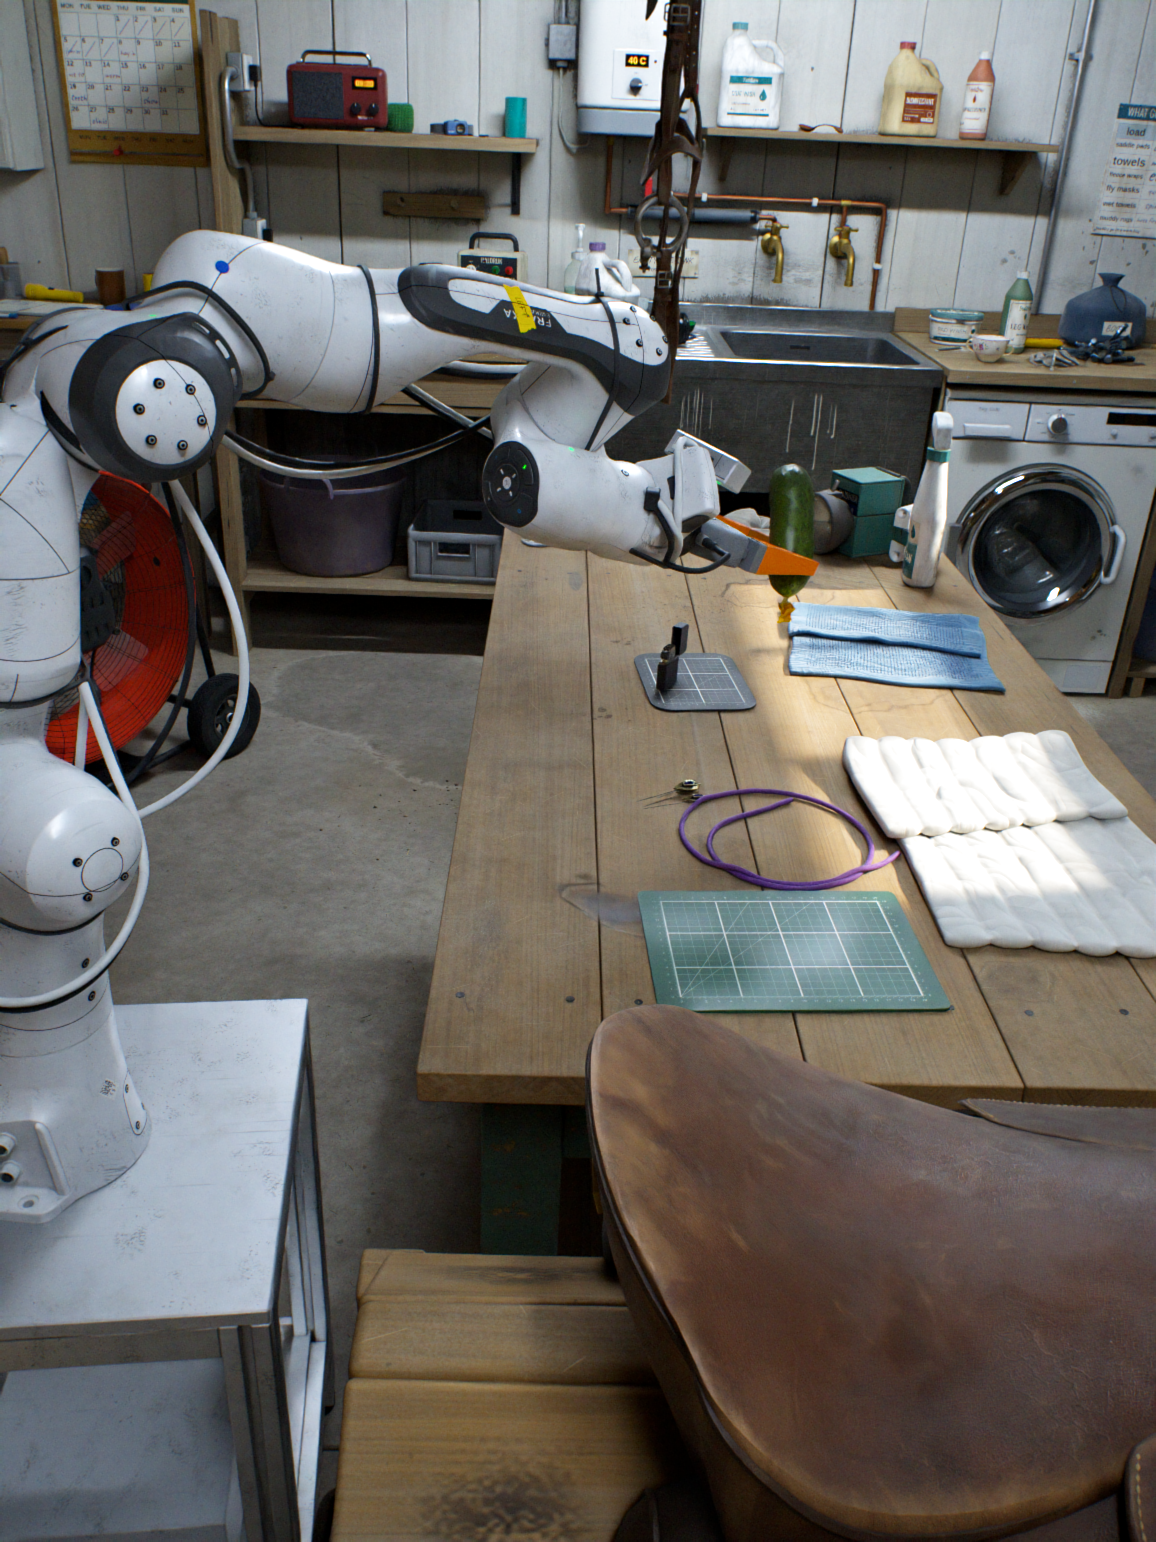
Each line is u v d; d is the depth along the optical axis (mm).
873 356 3741
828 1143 619
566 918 1127
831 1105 656
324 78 3303
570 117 3549
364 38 3456
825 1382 498
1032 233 3698
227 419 875
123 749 3130
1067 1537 499
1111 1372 533
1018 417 3305
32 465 851
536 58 3482
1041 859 1229
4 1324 949
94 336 841
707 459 1124
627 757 1416
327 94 3320
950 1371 522
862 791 1323
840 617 1824
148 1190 1073
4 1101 1023
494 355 3280
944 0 3426
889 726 1520
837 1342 515
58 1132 1031
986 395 3281
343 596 4175
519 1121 1047
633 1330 622
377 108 3330
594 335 1035
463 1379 600
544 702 1540
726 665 1660
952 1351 530
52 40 3450
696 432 3337
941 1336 534
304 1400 1410
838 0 3425
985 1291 557
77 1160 1051
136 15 3415
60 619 897
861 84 3518
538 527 1074
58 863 878
